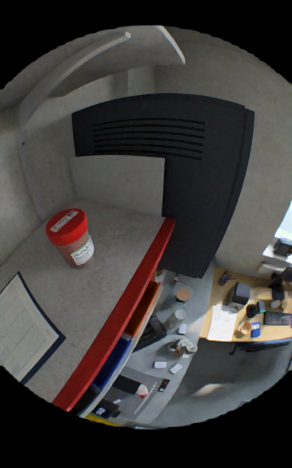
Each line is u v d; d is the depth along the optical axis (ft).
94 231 0.839
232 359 2.883
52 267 0.612
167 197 0.987
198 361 3.210
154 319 2.013
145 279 0.600
